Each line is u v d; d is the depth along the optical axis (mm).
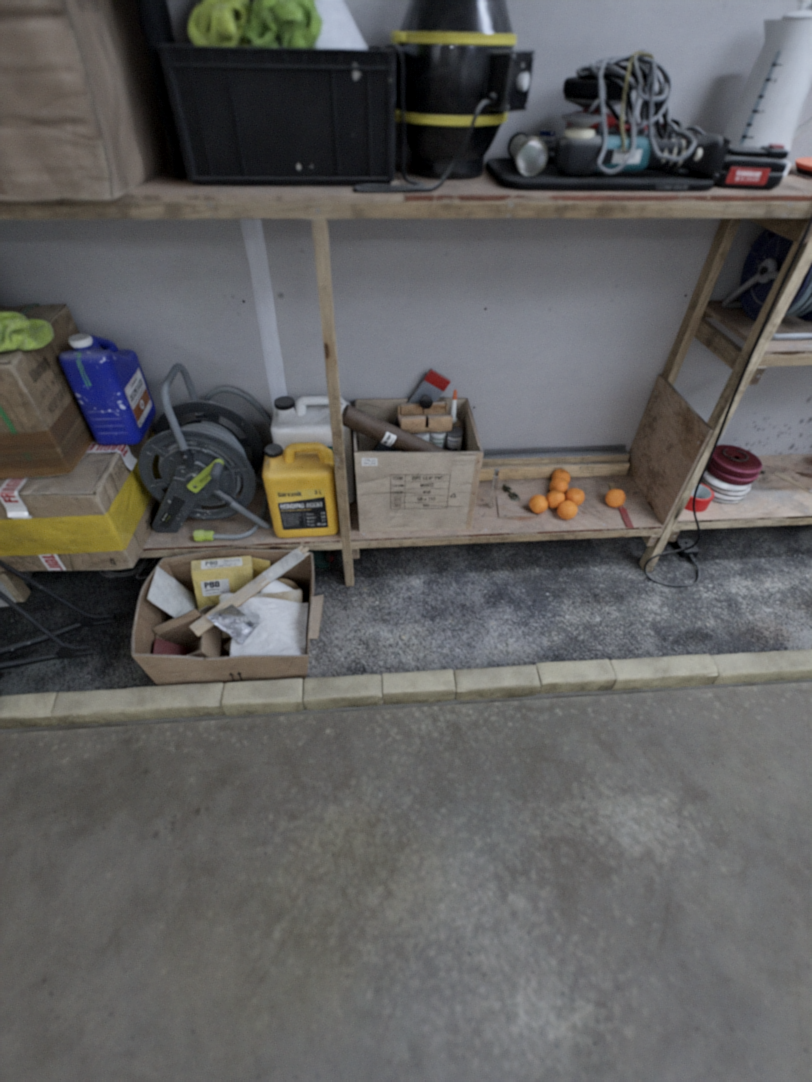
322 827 1199
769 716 1413
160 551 1518
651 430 1649
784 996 999
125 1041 941
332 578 1712
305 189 963
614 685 1431
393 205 958
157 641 1390
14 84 761
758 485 1730
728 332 1525
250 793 1250
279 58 852
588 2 1023
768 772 1305
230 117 899
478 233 1292
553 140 1147
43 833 1181
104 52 801
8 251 1241
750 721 1402
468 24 871
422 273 1347
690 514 1618
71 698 1342
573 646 1536
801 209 1016
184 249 1267
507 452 1749
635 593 1687
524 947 1047
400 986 1001
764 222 1145
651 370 1591
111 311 1353
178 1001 980
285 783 1268
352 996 989
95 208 926
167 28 891
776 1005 990
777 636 1573
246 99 884
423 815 1221
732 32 1070
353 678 1398
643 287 1415
